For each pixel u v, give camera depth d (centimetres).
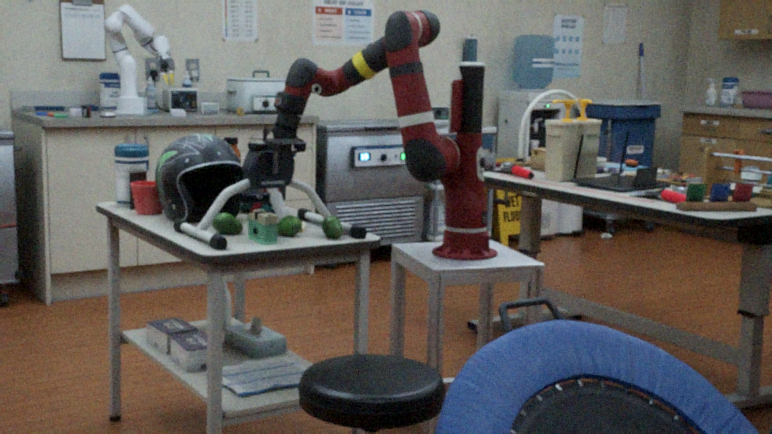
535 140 669.9
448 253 316.0
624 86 751.0
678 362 208.1
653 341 451.4
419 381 236.8
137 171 324.9
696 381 206.1
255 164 277.6
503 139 679.5
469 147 313.4
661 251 655.3
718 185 339.1
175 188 294.7
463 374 184.2
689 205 338.2
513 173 425.4
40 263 494.6
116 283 335.9
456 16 661.7
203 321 355.9
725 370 414.1
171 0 559.1
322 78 326.2
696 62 774.5
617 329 468.9
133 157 323.6
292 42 601.5
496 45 682.7
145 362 405.1
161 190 299.2
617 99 725.0
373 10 627.6
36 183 490.7
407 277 563.2
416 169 300.1
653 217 364.0
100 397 365.3
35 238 499.8
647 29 754.3
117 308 337.3
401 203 593.8
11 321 461.3
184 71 568.7
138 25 506.3
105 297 506.0
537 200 457.6
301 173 551.7
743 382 366.9
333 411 228.0
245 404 275.2
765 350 443.9
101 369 396.0
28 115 494.1
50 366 399.1
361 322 287.6
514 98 667.1
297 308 491.5
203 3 569.0
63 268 490.7
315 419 346.8
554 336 198.0
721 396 207.0
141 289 519.6
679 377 204.9
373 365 247.2
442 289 300.8
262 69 593.7
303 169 552.0
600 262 616.3
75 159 486.0
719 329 474.6
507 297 523.2
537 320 312.2
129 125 493.1
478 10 670.4
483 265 305.8
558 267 599.0
